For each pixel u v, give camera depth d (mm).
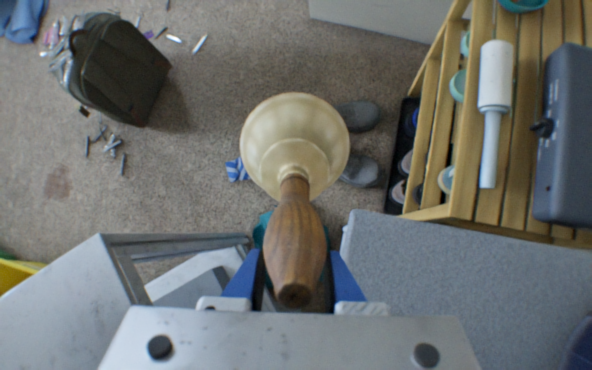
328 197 1216
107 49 1000
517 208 506
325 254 130
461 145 527
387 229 364
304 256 117
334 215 1206
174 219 1283
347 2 1129
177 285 1099
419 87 1118
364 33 1265
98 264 452
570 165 432
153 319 82
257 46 1316
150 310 85
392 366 72
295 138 199
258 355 75
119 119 1249
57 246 1341
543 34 528
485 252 348
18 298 465
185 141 1312
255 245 1139
